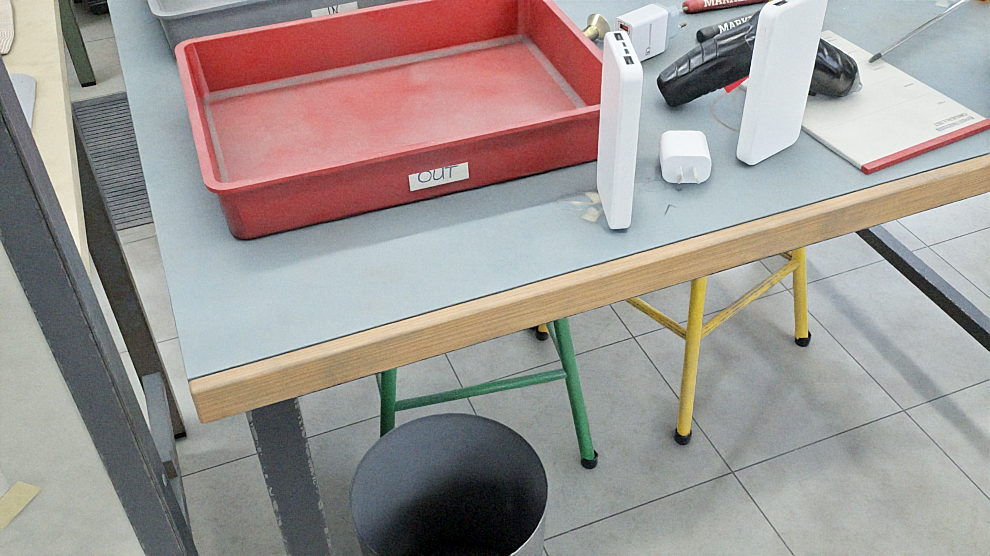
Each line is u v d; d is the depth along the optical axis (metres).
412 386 1.672
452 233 0.764
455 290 0.713
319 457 1.560
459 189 0.801
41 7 1.010
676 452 1.547
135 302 1.400
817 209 0.775
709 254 0.753
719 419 1.597
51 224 0.582
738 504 1.469
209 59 0.911
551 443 1.568
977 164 0.817
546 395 1.648
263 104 0.920
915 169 0.814
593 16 0.984
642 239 0.752
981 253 1.901
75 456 0.704
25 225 0.576
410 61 0.975
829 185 0.800
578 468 1.529
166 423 1.413
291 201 0.749
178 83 0.961
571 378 1.422
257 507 1.489
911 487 1.484
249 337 0.681
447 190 0.796
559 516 1.461
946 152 0.831
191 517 1.478
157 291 1.882
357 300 0.707
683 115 0.889
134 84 0.962
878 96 0.894
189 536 0.864
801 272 1.611
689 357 1.478
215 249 0.757
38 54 0.930
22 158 0.550
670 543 1.420
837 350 1.710
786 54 0.764
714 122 0.878
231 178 0.827
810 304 1.803
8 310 0.610
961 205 2.021
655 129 0.872
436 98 0.920
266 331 0.685
